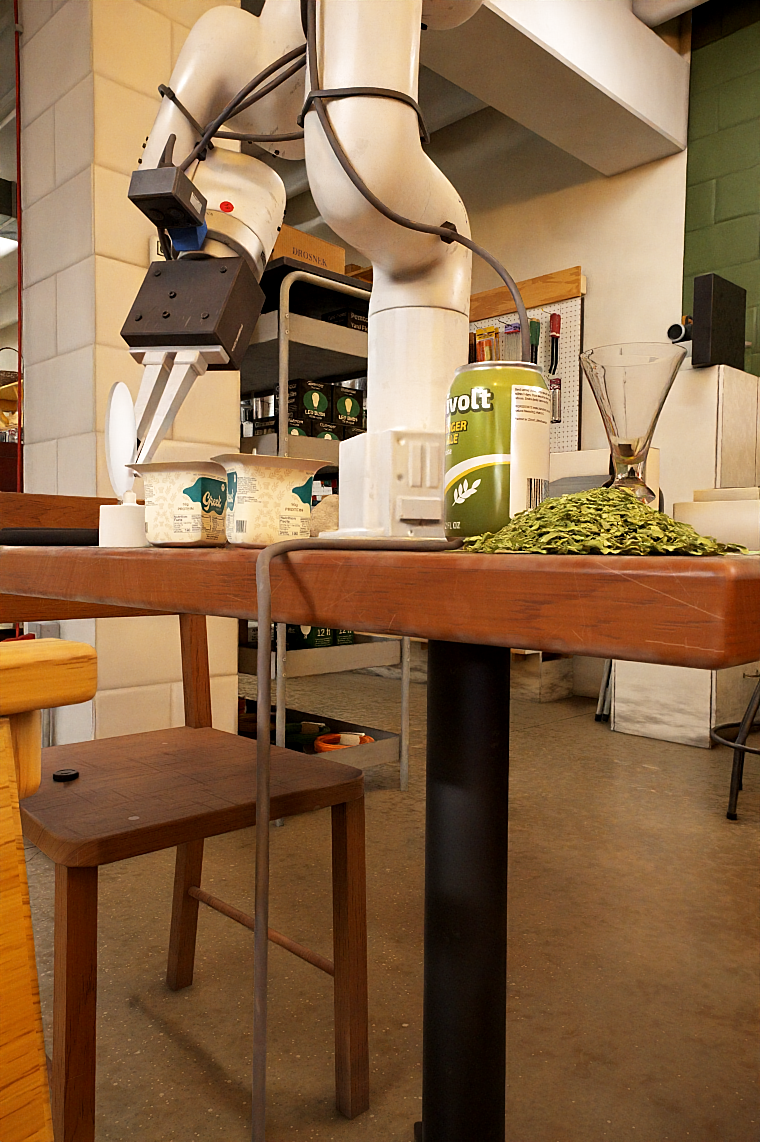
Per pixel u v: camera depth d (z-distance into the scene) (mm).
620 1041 1312
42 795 1017
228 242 690
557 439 4402
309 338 2326
